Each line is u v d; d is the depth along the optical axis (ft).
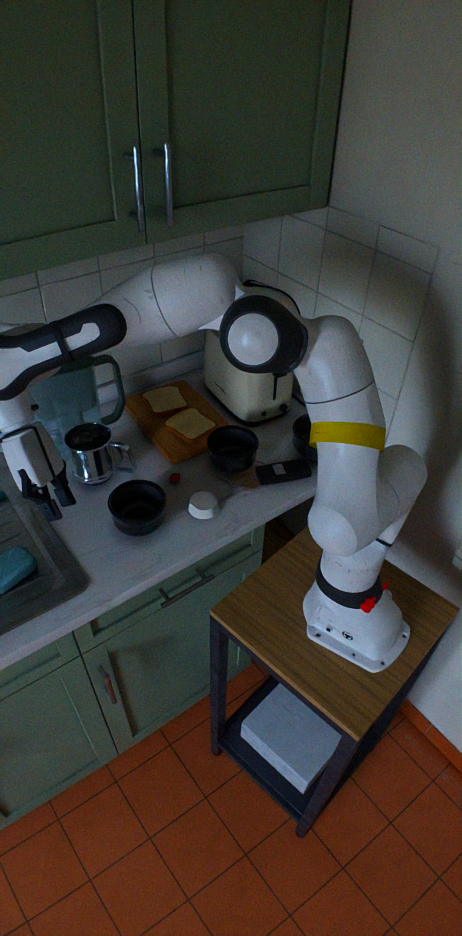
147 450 4.353
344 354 2.433
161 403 4.652
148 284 2.454
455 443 3.817
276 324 2.251
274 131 3.221
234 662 5.493
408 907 4.429
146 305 2.463
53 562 3.491
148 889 4.520
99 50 2.367
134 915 4.358
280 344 2.284
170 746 5.496
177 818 4.984
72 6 2.174
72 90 2.413
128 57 2.443
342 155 3.558
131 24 2.351
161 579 3.516
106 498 3.941
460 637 4.591
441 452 3.957
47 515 3.170
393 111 3.104
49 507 3.142
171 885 4.552
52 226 2.765
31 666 3.411
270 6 2.701
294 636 3.476
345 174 3.610
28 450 3.005
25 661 3.342
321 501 2.659
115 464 4.062
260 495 4.007
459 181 2.978
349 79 3.237
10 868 4.570
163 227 3.141
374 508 2.614
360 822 4.984
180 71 2.659
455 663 4.781
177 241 4.373
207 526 3.766
